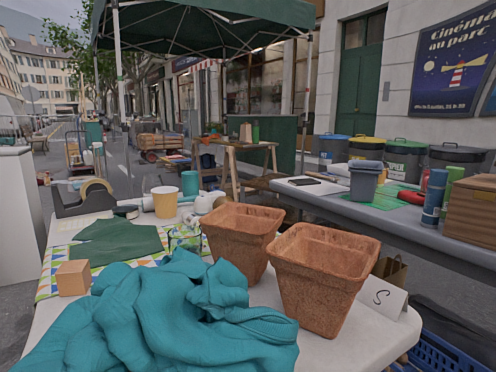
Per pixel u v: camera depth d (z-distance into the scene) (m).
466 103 3.945
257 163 3.999
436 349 1.107
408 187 1.323
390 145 2.570
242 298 0.369
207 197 0.946
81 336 0.345
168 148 6.420
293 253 0.492
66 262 0.542
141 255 0.669
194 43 4.152
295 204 1.365
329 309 0.395
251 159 4.127
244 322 0.361
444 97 4.152
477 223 0.717
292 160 3.334
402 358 1.173
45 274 0.587
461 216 0.743
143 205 0.962
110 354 0.347
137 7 3.305
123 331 0.347
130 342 0.339
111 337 0.342
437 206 0.820
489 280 0.736
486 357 1.069
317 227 0.512
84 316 0.390
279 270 0.423
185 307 0.399
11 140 6.037
